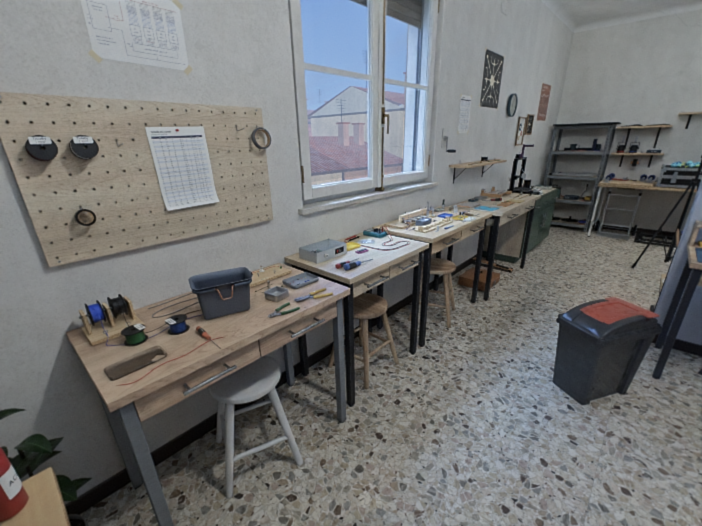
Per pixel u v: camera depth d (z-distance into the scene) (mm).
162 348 1045
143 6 1103
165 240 1299
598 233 4908
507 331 2490
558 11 4042
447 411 1773
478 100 3049
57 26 968
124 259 1233
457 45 2574
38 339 1101
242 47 1372
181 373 953
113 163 1120
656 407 1771
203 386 1051
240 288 1214
